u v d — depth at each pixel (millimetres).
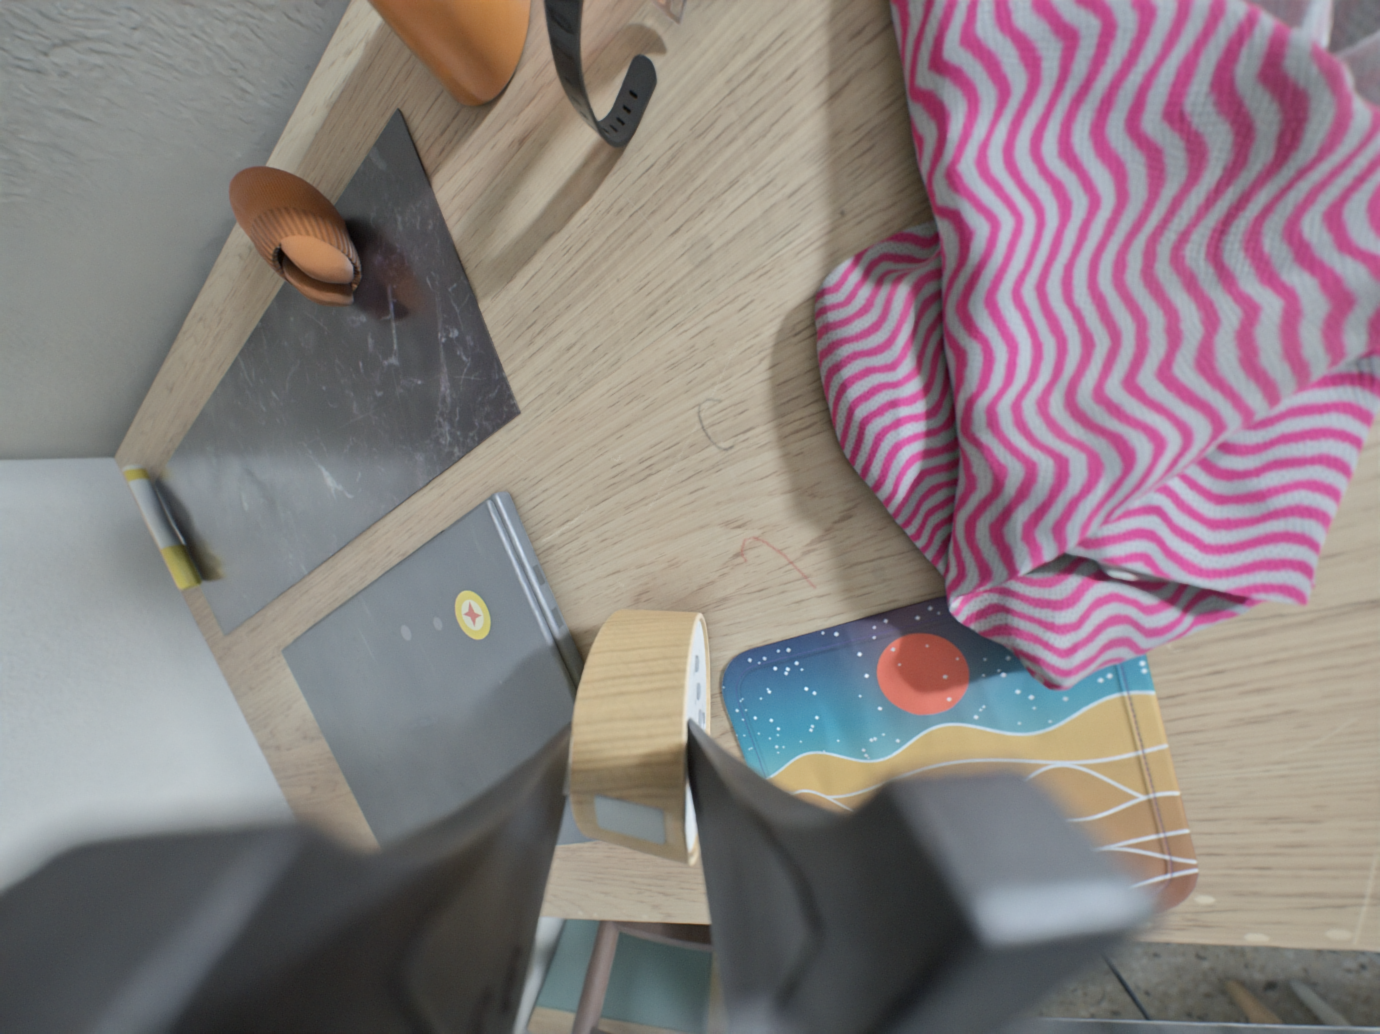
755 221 143
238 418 281
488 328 194
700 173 146
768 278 146
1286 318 92
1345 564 111
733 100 137
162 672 374
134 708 353
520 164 169
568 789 110
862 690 166
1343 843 124
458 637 217
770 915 53
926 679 156
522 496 209
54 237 217
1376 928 126
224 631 365
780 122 134
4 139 178
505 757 226
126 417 351
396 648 239
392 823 290
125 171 206
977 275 107
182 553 347
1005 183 102
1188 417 95
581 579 208
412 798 272
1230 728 128
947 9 102
